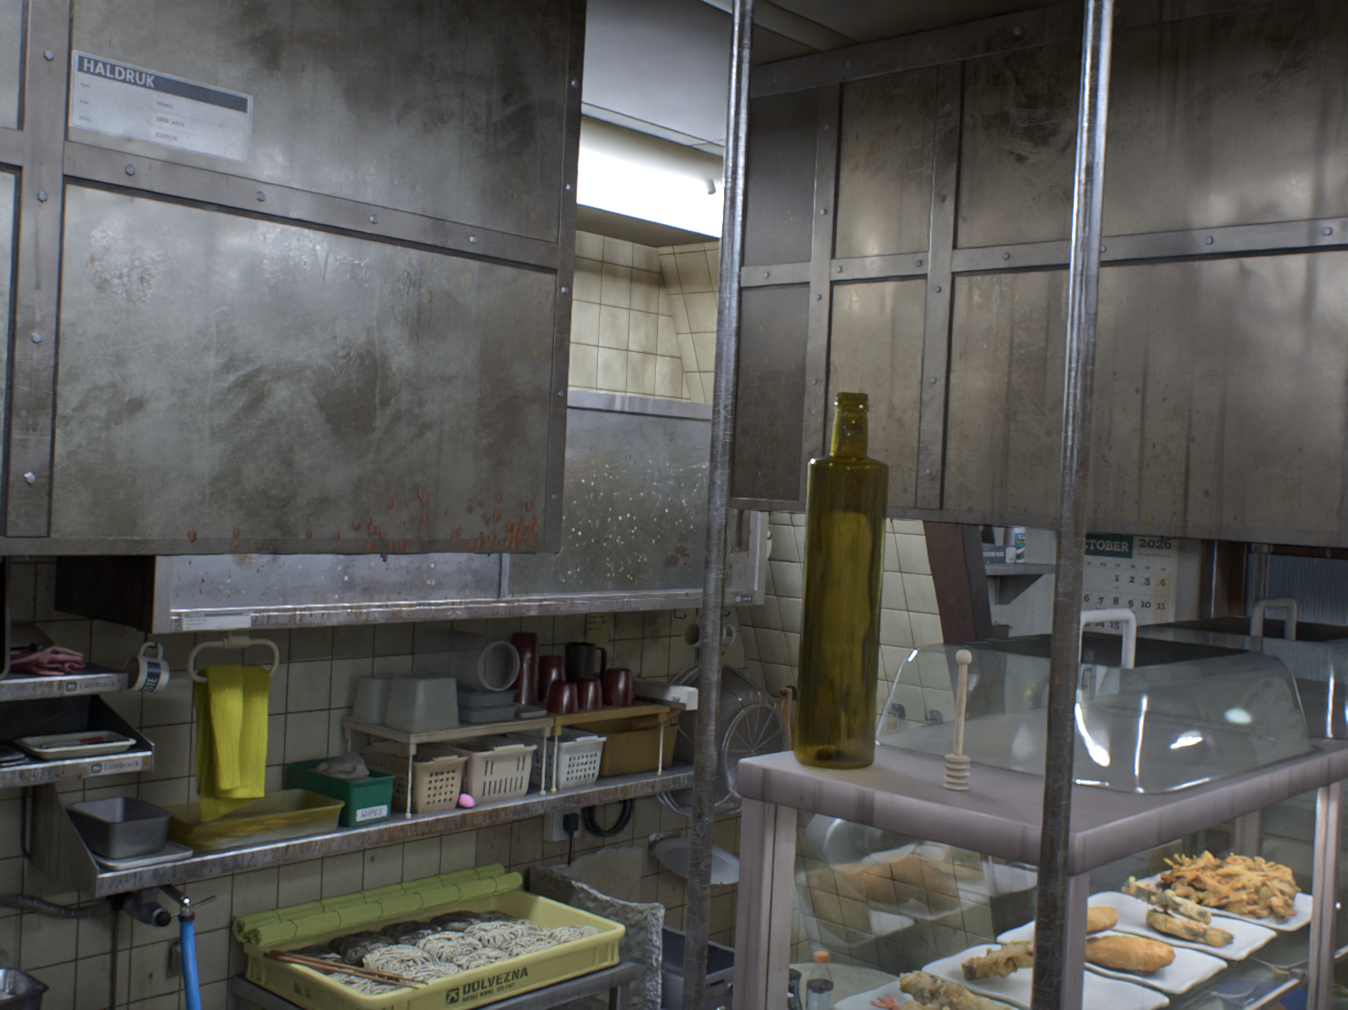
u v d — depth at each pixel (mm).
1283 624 1753
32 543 1127
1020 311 1666
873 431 1801
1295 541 1449
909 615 3411
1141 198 1569
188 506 1224
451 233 1413
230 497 1253
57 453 1139
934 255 1742
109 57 1156
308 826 2644
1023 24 1667
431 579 2653
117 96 1162
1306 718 1623
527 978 2712
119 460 1177
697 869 1202
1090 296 977
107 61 1154
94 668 2275
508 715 2991
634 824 3551
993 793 1129
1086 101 979
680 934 3288
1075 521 979
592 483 2913
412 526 1398
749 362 1941
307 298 1300
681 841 3639
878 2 1669
